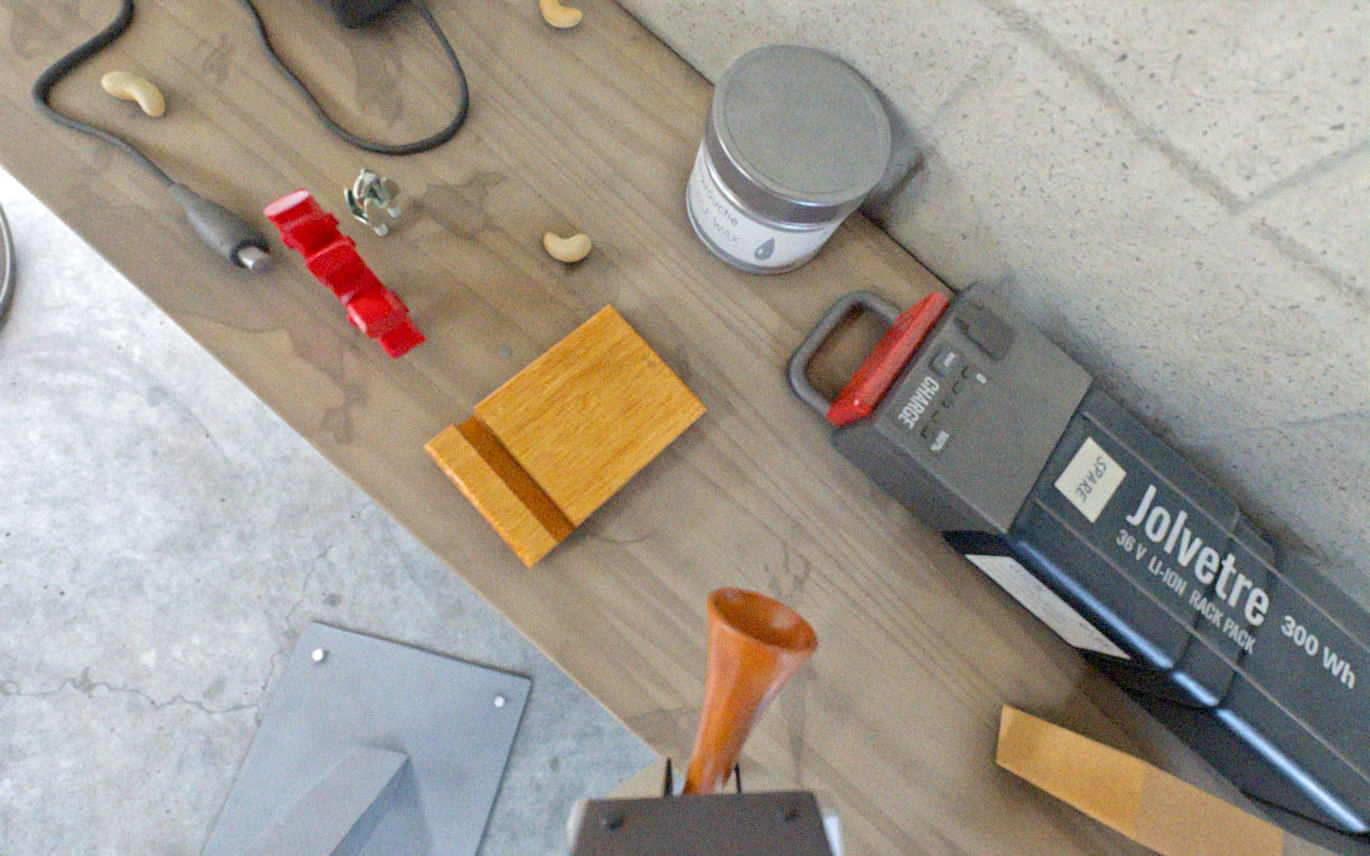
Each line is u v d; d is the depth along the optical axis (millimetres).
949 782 258
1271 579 252
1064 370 260
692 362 286
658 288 292
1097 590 234
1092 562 237
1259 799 272
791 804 135
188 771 900
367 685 964
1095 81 207
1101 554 238
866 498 285
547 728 1009
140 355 1036
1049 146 235
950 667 271
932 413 241
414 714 966
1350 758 236
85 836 858
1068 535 238
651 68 326
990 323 255
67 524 952
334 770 837
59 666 903
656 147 314
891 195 308
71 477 969
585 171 302
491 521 234
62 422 987
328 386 251
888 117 274
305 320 256
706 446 276
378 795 809
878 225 331
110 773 882
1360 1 154
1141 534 244
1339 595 256
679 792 1023
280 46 287
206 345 245
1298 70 171
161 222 255
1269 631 244
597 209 297
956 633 276
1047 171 243
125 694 910
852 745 254
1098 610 236
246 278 255
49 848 847
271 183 268
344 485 1045
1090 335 290
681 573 259
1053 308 293
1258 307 228
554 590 247
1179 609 239
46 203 248
